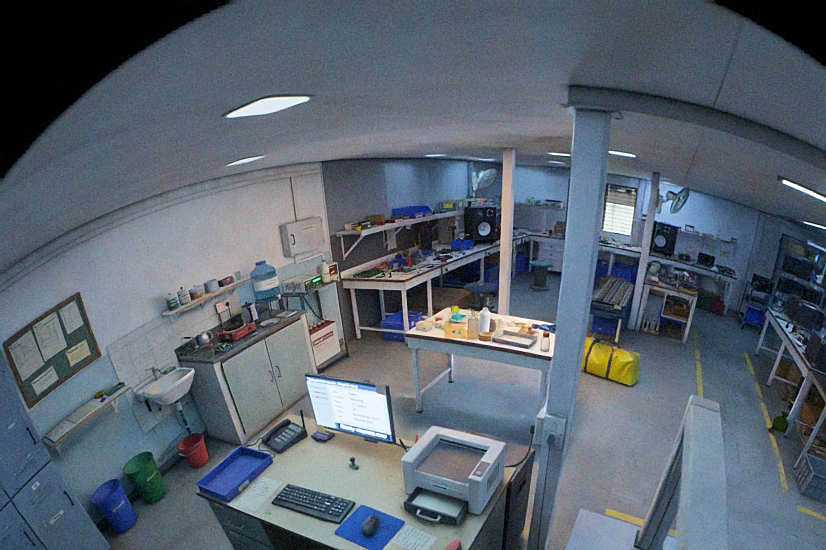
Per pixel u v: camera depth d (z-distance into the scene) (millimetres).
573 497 2936
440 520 1676
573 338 1389
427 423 3563
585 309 1296
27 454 1649
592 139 862
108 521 2602
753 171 1457
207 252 2679
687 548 742
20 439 1568
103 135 347
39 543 1882
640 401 3926
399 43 427
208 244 2645
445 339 3023
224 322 3191
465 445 1773
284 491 1795
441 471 1675
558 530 2721
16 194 259
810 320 3918
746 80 328
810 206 1873
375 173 3960
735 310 6977
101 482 2602
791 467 3311
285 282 3562
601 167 923
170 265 2424
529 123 1533
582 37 363
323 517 1696
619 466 3190
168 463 3199
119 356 2374
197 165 1407
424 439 1760
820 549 2625
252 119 840
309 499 1757
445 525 1680
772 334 6249
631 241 6951
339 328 4715
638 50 370
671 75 465
